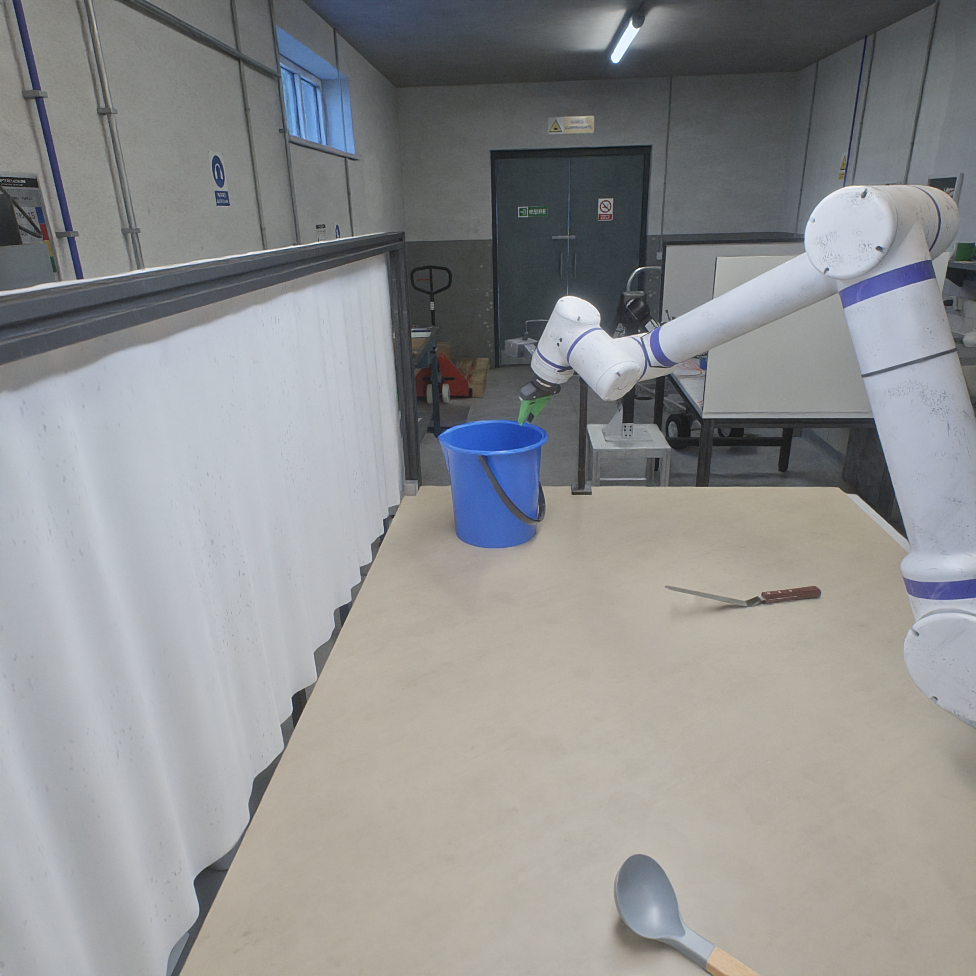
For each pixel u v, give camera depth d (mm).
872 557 1688
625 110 6838
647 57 5800
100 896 699
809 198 6370
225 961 815
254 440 1078
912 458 970
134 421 733
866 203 923
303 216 3977
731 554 1722
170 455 819
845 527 1846
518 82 6779
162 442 789
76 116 1967
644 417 5913
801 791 1026
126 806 735
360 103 5371
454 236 7354
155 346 792
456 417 5717
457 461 1732
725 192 7055
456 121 6956
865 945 812
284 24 3676
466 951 819
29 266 1328
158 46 2409
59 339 542
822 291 1180
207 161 2777
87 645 674
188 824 894
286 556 1182
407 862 933
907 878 891
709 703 1212
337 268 1469
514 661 1340
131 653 739
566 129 6925
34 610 592
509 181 7241
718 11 4464
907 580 1017
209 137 2796
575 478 4632
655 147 6942
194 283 756
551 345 1513
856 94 5395
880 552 1711
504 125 6945
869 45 5250
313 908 875
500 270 7570
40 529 601
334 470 1444
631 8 4338
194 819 900
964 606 946
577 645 1383
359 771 1087
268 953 823
